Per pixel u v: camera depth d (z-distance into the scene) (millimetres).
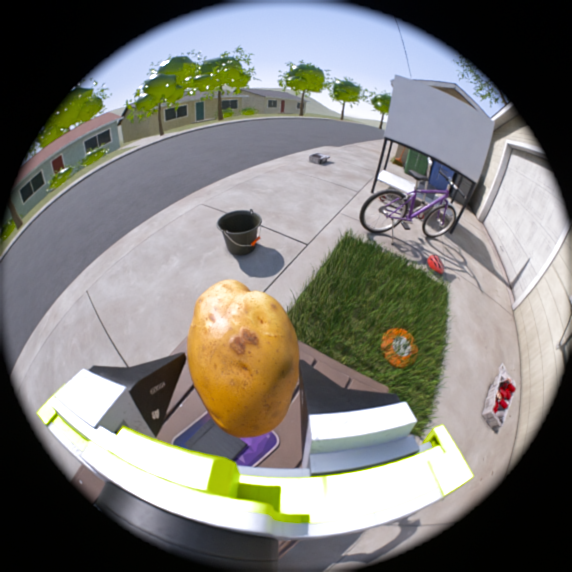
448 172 3110
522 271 1353
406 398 870
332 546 317
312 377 94
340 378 441
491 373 900
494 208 2382
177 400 374
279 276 1404
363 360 1036
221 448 309
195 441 310
